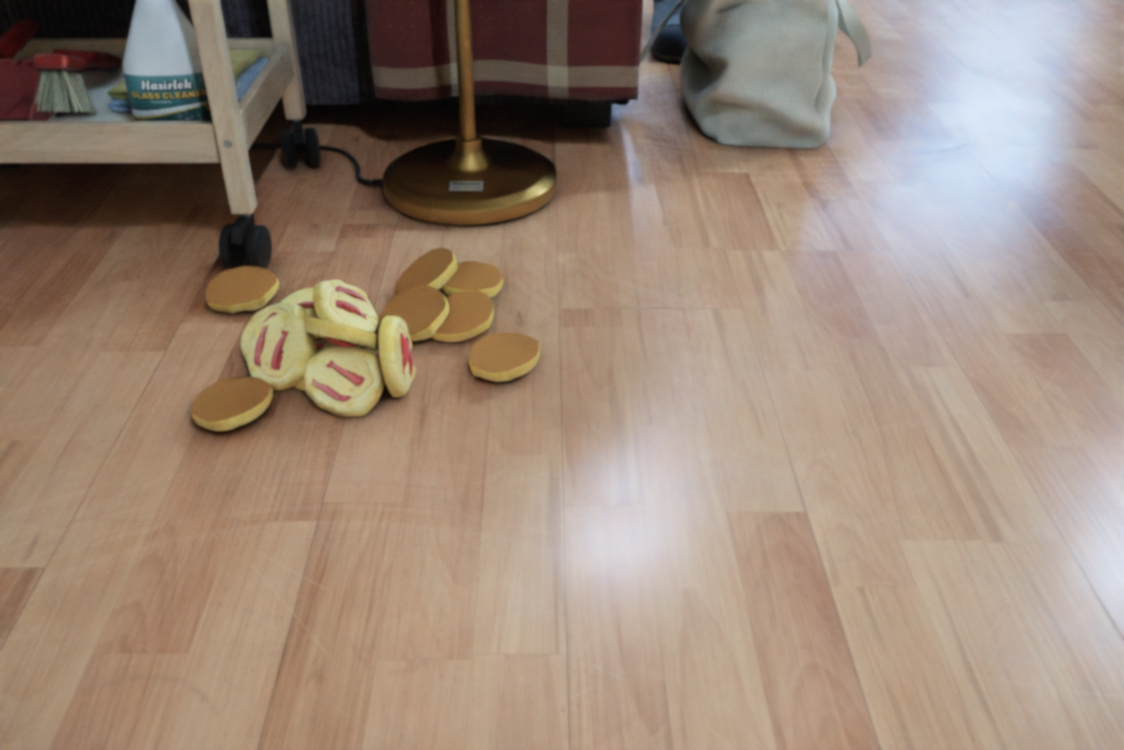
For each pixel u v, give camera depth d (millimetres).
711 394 911
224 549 747
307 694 642
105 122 1014
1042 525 773
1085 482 814
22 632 681
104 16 1311
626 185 1280
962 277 1090
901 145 1394
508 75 1284
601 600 708
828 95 1357
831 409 893
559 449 845
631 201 1241
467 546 751
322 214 1207
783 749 611
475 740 615
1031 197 1258
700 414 886
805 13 1290
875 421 879
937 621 694
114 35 1329
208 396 877
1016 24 1882
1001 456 841
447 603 705
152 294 1051
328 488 804
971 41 1792
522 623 691
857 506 790
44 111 1086
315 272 1091
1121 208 1234
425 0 1225
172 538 756
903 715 631
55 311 1022
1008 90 1582
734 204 1236
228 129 1011
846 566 736
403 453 840
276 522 771
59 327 997
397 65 1263
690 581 724
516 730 621
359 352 890
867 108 1512
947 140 1410
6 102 1129
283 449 843
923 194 1263
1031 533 766
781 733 620
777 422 877
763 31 1297
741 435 862
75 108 1070
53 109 1078
